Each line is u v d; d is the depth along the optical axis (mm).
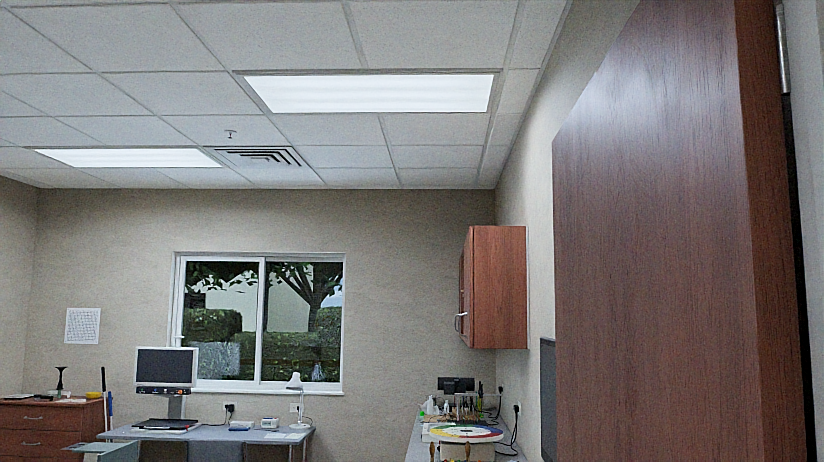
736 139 600
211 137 3788
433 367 5061
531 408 3030
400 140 3807
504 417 4315
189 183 5144
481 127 3523
